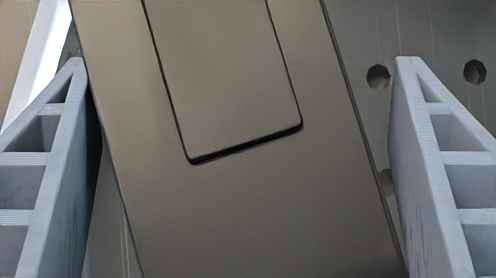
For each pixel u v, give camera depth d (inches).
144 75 5.93
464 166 5.34
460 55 19.74
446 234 4.81
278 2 6.00
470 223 4.90
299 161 5.86
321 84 5.93
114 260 18.60
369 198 5.83
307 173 5.85
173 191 5.83
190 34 5.89
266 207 5.82
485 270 5.06
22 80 16.75
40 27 16.68
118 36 5.96
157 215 5.81
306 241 5.79
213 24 5.90
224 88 5.84
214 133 5.80
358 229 5.80
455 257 4.66
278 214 5.81
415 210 5.59
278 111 5.82
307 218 5.81
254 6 5.91
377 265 5.77
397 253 5.78
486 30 19.86
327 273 5.76
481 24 19.86
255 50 5.87
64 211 5.26
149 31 5.99
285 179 5.84
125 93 5.91
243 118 5.81
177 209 5.81
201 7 5.91
